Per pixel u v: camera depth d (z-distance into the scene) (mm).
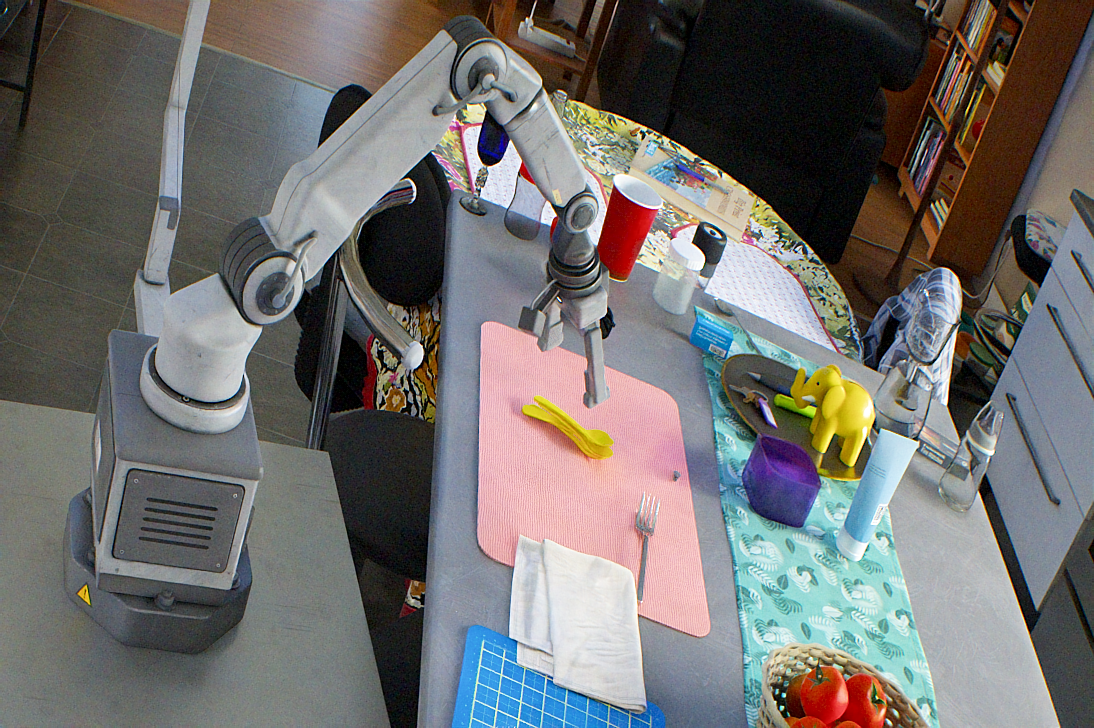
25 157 4028
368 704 1813
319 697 1794
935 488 2320
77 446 1956
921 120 6087
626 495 1980
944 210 5831
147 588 1728
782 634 1896
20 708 1636
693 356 2316
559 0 6370
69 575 1759
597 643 1742
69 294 3648
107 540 1674
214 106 4573
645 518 1959
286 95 4784
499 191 2867
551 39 5375
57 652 1707
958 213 5645
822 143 4936
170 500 1655
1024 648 2096
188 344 1615
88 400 3392
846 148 4938
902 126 6210
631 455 2050
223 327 1625
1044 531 3911
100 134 4238
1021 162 5489
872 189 6153
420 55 1570
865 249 5626
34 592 1758
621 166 3163
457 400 2002
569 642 1726
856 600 2011
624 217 2333
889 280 5320
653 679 1749
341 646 1864
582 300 1823
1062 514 3829
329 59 5093
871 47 4659
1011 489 4142
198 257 3941
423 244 2647
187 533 1685
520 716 1626
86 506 1808
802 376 2211
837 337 2963
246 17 5132
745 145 5006
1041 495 3961
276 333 3812
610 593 1809
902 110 6171
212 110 4550
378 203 2264
